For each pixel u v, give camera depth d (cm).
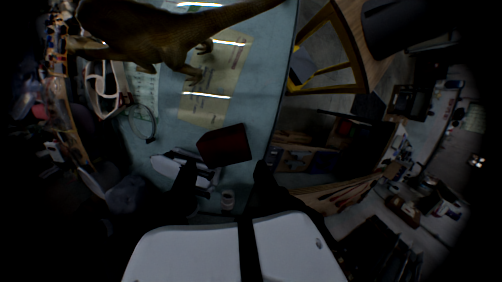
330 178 59.1
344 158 79.1
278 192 7.0
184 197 5.8
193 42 5.9
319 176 61.0
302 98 94.2
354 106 102.6
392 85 92.9
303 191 18.1
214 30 5.4
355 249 13.8
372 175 25.3
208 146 12.2
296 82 70.0
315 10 57.5
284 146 54.5
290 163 56.1
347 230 21.6
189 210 17.7
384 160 31.9
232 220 27.9
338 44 71.8
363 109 106.0
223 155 12.8
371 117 114.1
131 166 19.5
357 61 18.7
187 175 6.7
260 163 10.2
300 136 91.1
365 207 30.3
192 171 7.7
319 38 70.3
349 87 28.2
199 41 6.0
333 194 20.6
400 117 86.8
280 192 7.1
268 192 8.0
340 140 83.9
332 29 65.1
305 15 60.7
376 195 37.2
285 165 60.1
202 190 16.8
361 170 45.9
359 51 16.0
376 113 112.5
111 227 7.0
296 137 91.0
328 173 65.8
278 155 55.8
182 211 5.4
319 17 17.8
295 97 93.4
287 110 97.8
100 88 8.8
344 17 12.5
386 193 36.8
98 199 11.8
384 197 33.7
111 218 8.8
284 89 15.8
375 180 26.1
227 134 12.4
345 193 22.0
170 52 5.8
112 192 10.8
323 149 59.3
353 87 26.4
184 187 5.6
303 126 106.2
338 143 85.0
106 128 12.1
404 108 81.2
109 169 15.3
